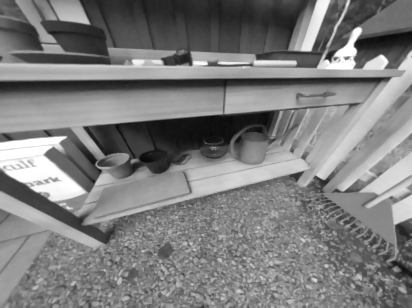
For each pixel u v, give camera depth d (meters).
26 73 0.211
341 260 0.598
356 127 0.733
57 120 0.284
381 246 0.647
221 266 0.580
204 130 1.067
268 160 0.930
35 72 0.213
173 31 0.647
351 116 0.613
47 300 0.493
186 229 0.718
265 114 1.153
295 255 0.613
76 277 0.549
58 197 0.717
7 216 0.789
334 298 0.497
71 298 0.497
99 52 0.459
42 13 0.519
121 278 0.546
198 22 0.654
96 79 0.242
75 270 0.568
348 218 0.773
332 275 0.554
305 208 0.830
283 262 0.592
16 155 0.555
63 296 0.502
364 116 0.693
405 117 0.542
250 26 0.727
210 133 1.104
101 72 0.237
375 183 0.716
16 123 0.267
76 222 0.522
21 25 0.378
